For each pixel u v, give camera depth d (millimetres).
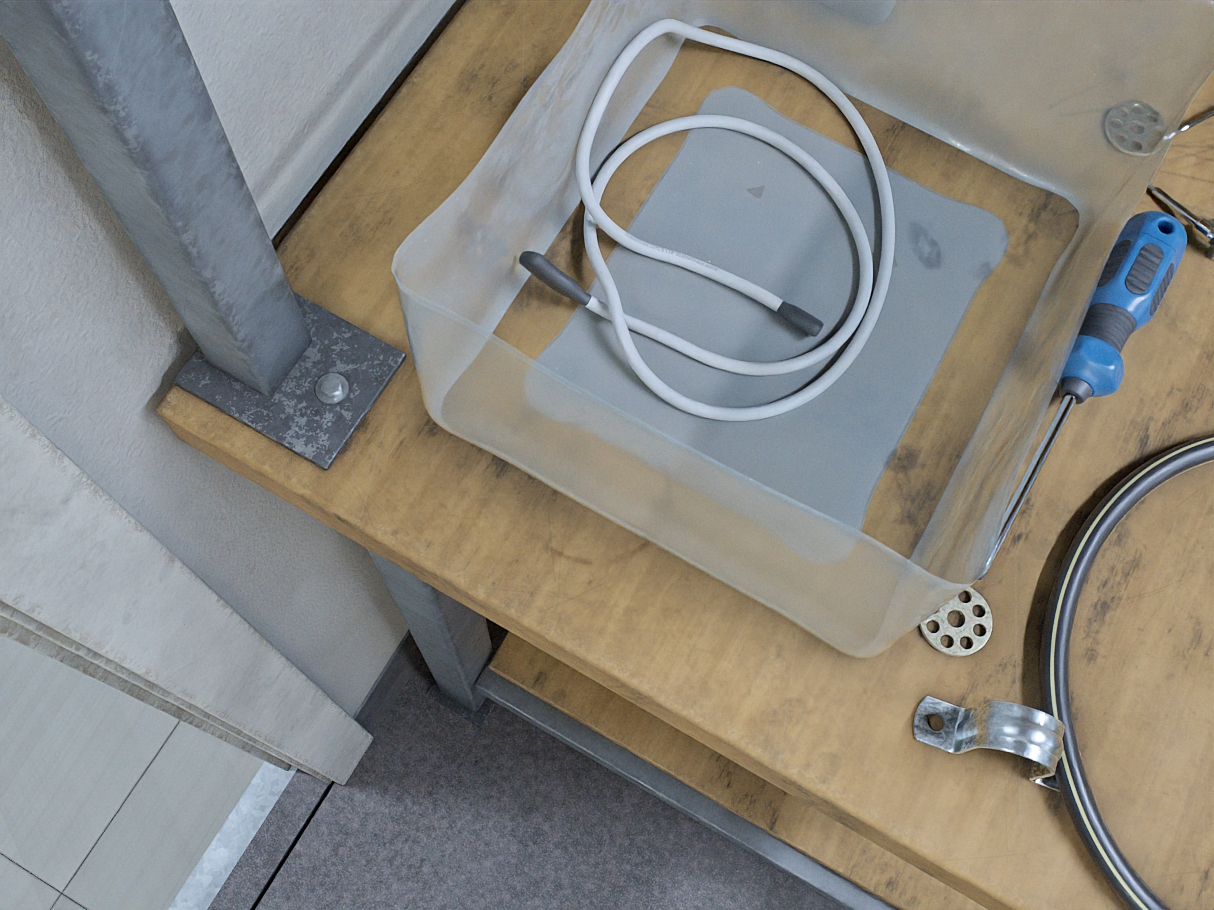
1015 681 524
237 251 453
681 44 628
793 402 556
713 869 1348
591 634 522
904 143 614
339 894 1321
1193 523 552
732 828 1210
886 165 609
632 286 579
